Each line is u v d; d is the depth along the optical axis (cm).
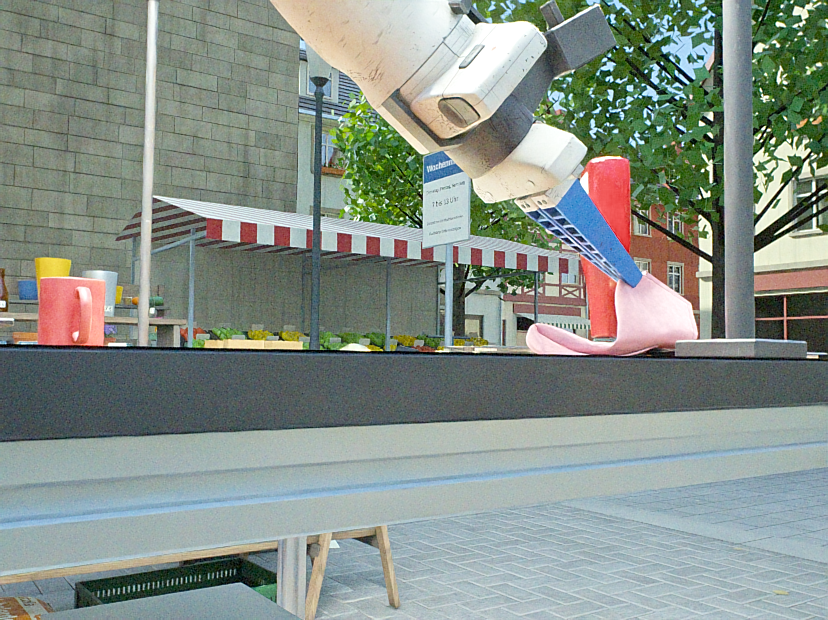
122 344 276.9
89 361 25.3
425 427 34.0
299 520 30.4
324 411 30.1
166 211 981.9
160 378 26.6
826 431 54.9
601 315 83.3
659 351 59.1
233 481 30.0
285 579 155.4
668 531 407.0
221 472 28.9
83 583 264.7
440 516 34.4
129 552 26.8
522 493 37.1
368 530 275.9
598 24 56.0
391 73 51.2
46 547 25.3
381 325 1269.1
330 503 31.2
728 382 45.1
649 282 61.8
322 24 50.2
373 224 1070.2
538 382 36.6
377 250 867.9
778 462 49.6
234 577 297.1
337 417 30.4
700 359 43.8
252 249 1153.3
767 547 374.5
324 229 851.6
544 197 56.2
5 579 212.4
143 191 142.7
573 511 457.5
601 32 56.1
